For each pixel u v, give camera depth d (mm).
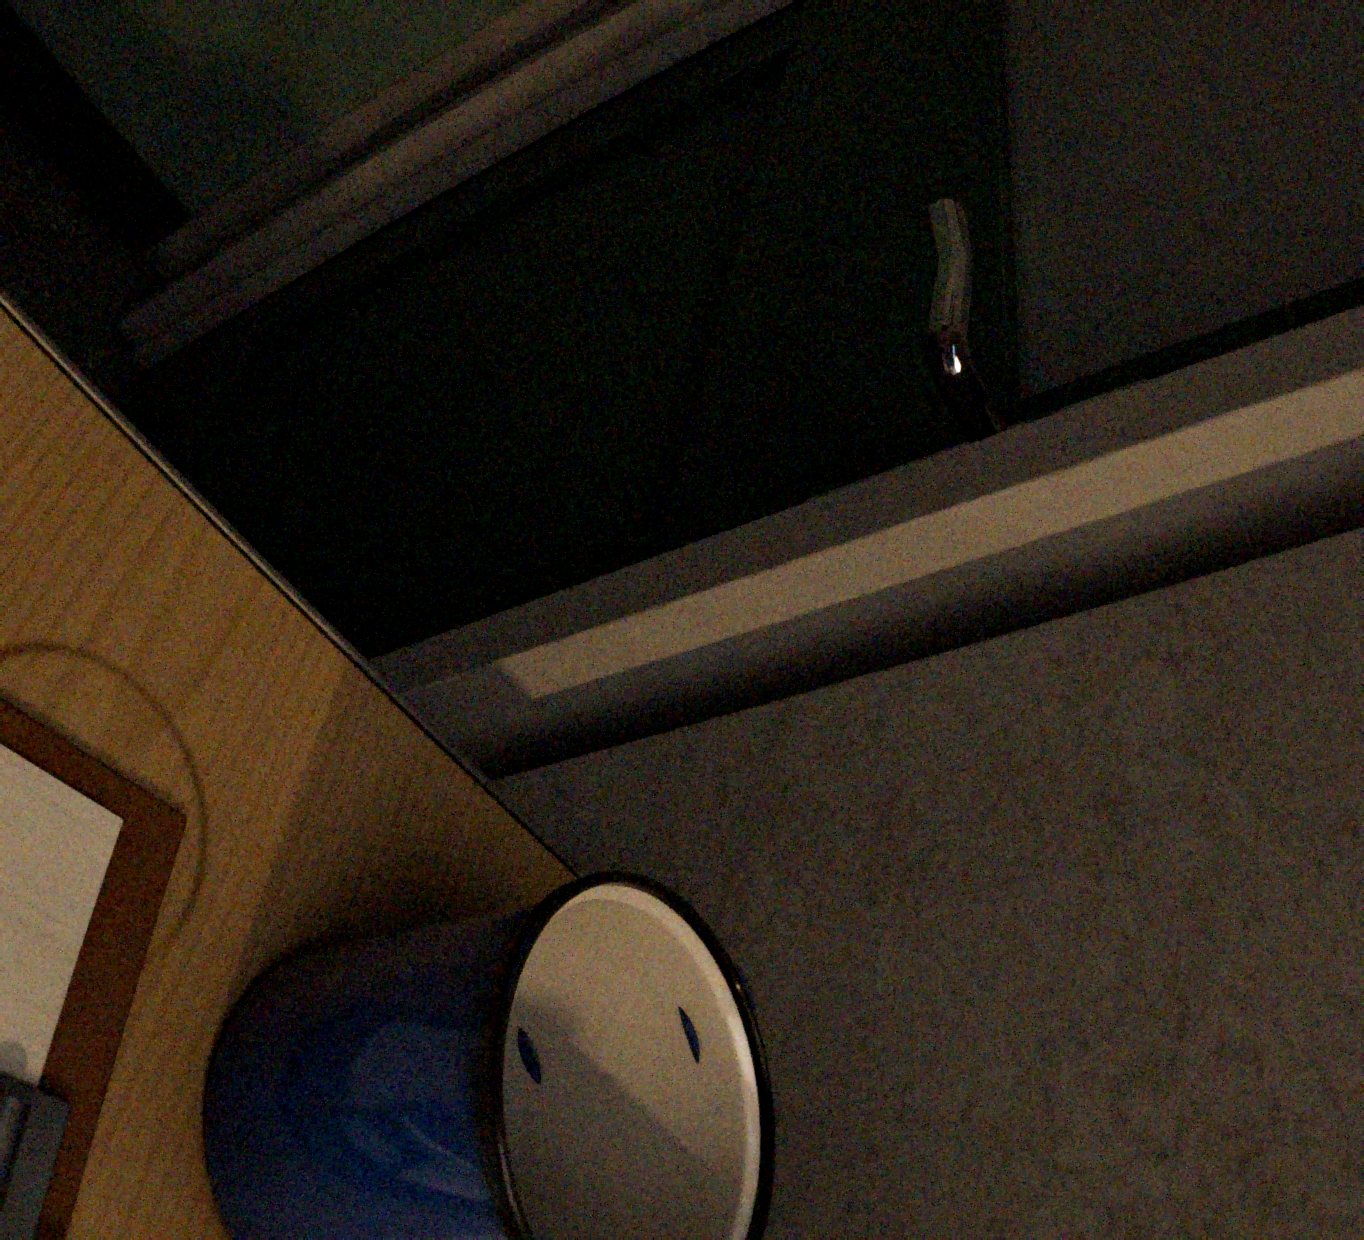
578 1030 297
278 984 264
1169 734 335
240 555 304
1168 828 317
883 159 778
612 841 428
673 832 415
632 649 484
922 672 402
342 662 323
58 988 229
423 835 329
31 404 265
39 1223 212
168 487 291
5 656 245
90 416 277
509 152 1236
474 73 1319
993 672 386
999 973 316
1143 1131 268
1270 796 306
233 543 305
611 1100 293
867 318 659
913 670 405
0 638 245
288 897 288
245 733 291
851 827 375
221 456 1152
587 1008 294
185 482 295
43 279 1401
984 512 413
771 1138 272
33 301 1383
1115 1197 261
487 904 342
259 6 1294
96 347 1444
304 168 1427
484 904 341
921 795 369
